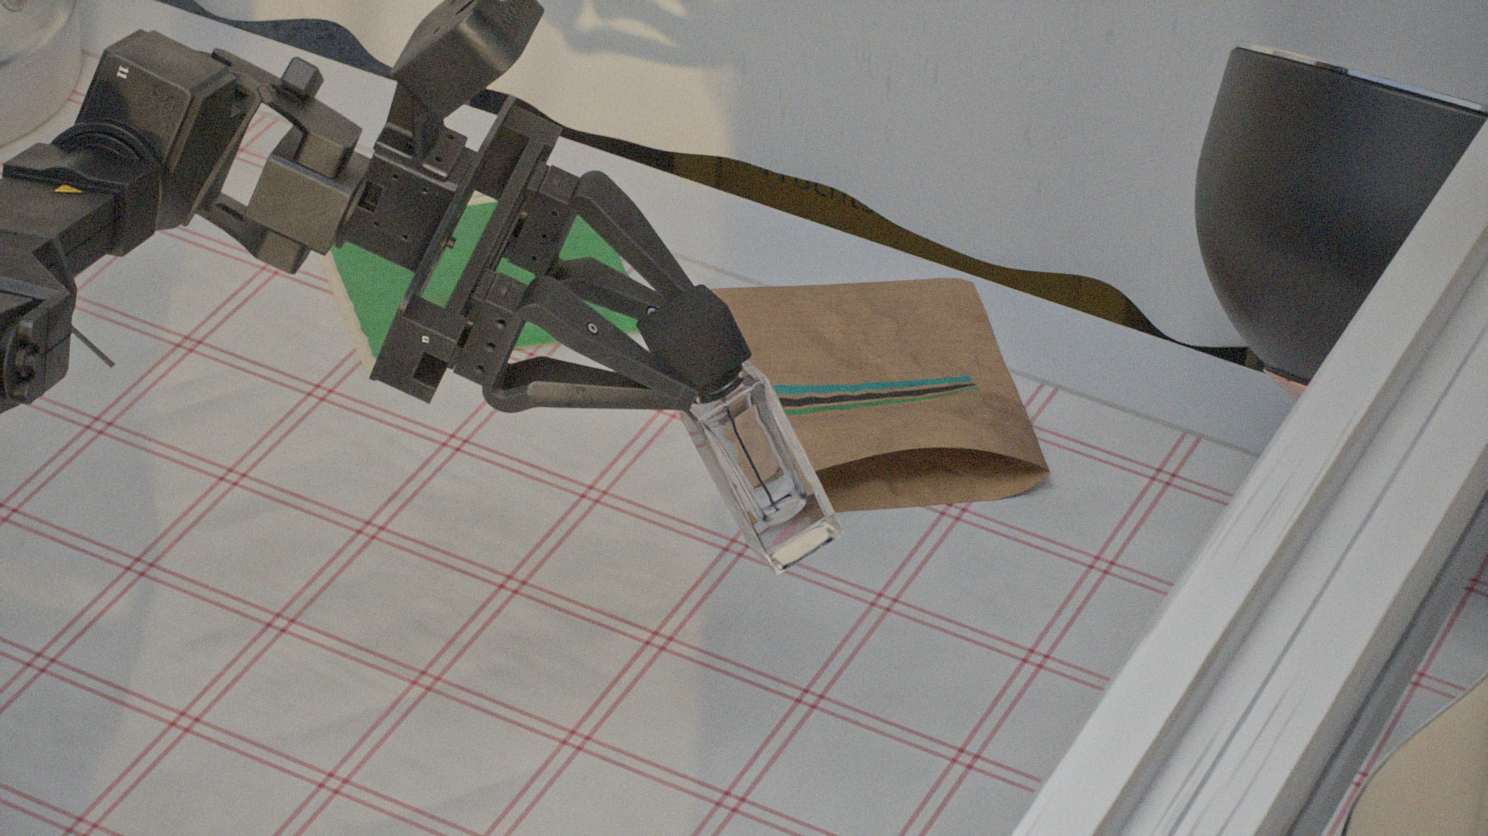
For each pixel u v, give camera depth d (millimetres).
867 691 1591
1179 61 1736
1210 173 1534
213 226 1837
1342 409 756
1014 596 1646
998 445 1693
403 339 1356
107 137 1308
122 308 1780
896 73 1824
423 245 1406
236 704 1565
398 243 1408
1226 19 1696
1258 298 1514
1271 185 1492
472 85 1347
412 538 1656
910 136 1836
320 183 1380
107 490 1672
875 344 1780
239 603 1616
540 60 1918
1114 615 1639
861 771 1552
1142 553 1674
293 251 1394
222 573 1631
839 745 1564
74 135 1317
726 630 1618
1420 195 1456
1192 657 693
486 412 1731
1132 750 672
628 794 1534
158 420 1714
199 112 1317
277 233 1390
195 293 1793
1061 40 1760
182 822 1508
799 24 1842
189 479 1681
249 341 1765
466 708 1570
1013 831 654
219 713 1560
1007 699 1592
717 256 1840
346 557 1644
